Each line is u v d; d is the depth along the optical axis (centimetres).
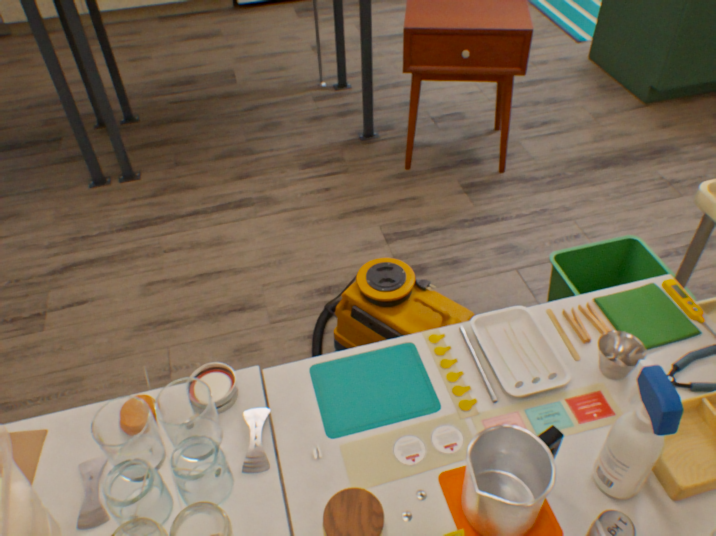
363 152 274.6
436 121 292.0
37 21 213.1
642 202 243.8
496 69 227.9
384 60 339.6
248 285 216.1
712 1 261.4
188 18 389.3
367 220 240.2
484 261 221.8
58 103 314.2
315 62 340.1
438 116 295.2
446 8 231.5
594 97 304.4
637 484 78.4
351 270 220.2
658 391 68.4
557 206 243.4
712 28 270.9
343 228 237.1
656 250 223.6
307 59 343.0
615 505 80.9
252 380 96.9
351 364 98.5
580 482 83.4
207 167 269.3
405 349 100.4
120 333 201.7
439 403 92.8
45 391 185.8
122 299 212.8
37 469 86.9
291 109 303.7
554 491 82.5
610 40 313.5
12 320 207.1
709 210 103.7
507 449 80.6
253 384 96.4
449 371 97.1
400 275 162.5
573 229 233.2
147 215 246.1
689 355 96.5
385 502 82.1
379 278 161.9
